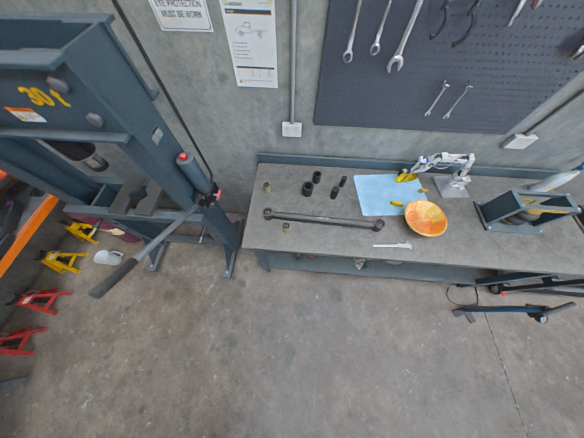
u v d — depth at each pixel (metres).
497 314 1.726
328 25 0.699
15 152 0.956
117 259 1.907
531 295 1.797
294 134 1.128
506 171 1.250
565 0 0.601
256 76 0.888
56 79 0.471
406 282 1.856
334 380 1.517
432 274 1.694
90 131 0.624
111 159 1.528
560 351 1.597
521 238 1.099
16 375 1.541
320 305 1.766
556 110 0.908
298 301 1.783
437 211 1.119
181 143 1.309
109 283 0.532
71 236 2.093
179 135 1.247
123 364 1.571
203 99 1.013
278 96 0.966
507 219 1.100
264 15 0.702
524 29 0.666
